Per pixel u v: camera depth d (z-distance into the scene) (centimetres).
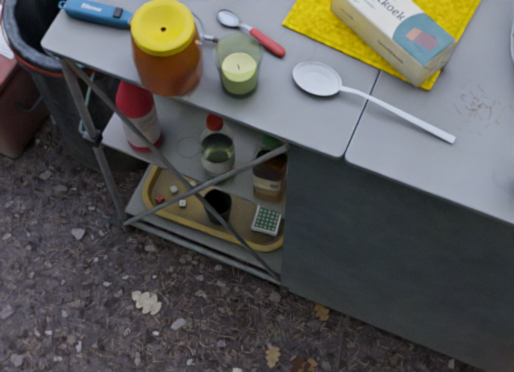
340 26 140.1
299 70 136.3
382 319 193.1
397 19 132.9
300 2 142.2
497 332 171.2
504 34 140.0
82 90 185.8
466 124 133.2
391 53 134.2
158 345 202.0
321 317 204.5
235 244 204.5
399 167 130.1
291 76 136.8
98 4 139.7
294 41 139.5
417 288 169.0
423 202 135.1
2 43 201.6
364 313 194.5
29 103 212.5
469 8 141.6
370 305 188.5
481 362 190.8
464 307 167.1
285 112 134.1
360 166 130.3
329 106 134.5
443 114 133.9
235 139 175.0
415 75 132.7
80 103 157.1
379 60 137.5
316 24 140.4
